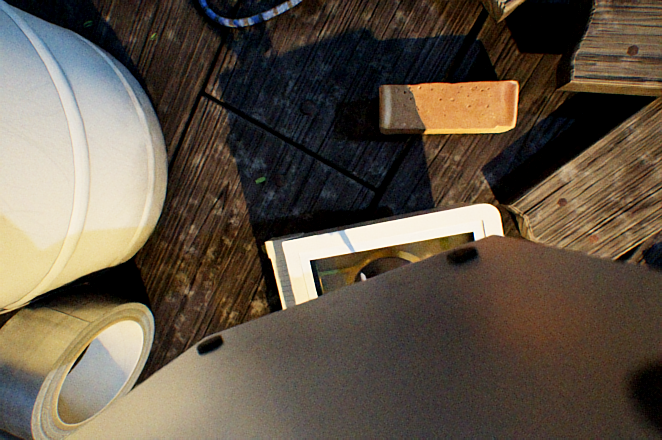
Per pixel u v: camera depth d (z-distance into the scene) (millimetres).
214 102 261
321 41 239
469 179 232
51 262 194
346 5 232
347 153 247
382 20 229
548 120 218
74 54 205
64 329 217
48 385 204
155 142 248
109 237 227
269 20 243
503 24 214
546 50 212
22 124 158
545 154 221
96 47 237
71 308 231
